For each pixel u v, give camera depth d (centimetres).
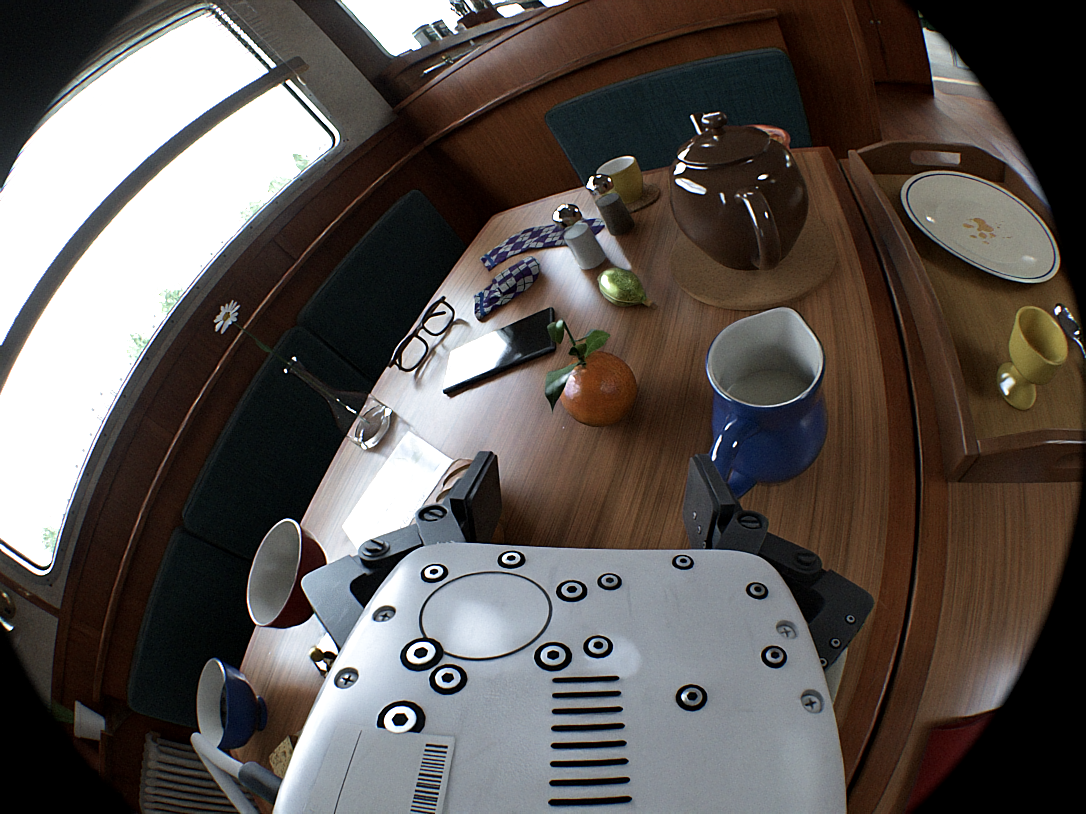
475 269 64.0
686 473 26.2
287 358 87.6
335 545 42.7
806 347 16.8
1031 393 10.3
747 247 27.4
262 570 38.1
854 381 21.9
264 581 37.6
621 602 7.2
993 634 7.7
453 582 8.2
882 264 24.6
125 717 42.2
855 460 19.5
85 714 30.6
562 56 79.7
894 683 11.0
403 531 12.3
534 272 50.3
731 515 11.2
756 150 22.4
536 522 30.6
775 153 22.7
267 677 35.8
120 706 44.2
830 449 20.9
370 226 110.2
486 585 8.0
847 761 9.8
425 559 9.1
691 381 30.2
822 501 19.6
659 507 26.0
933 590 12.2
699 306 33.9
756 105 62.9
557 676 5.5
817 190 33.1
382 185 111.1
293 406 89.0
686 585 7.5
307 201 94.4
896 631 12.6
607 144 91.4
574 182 116.0
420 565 8.9
